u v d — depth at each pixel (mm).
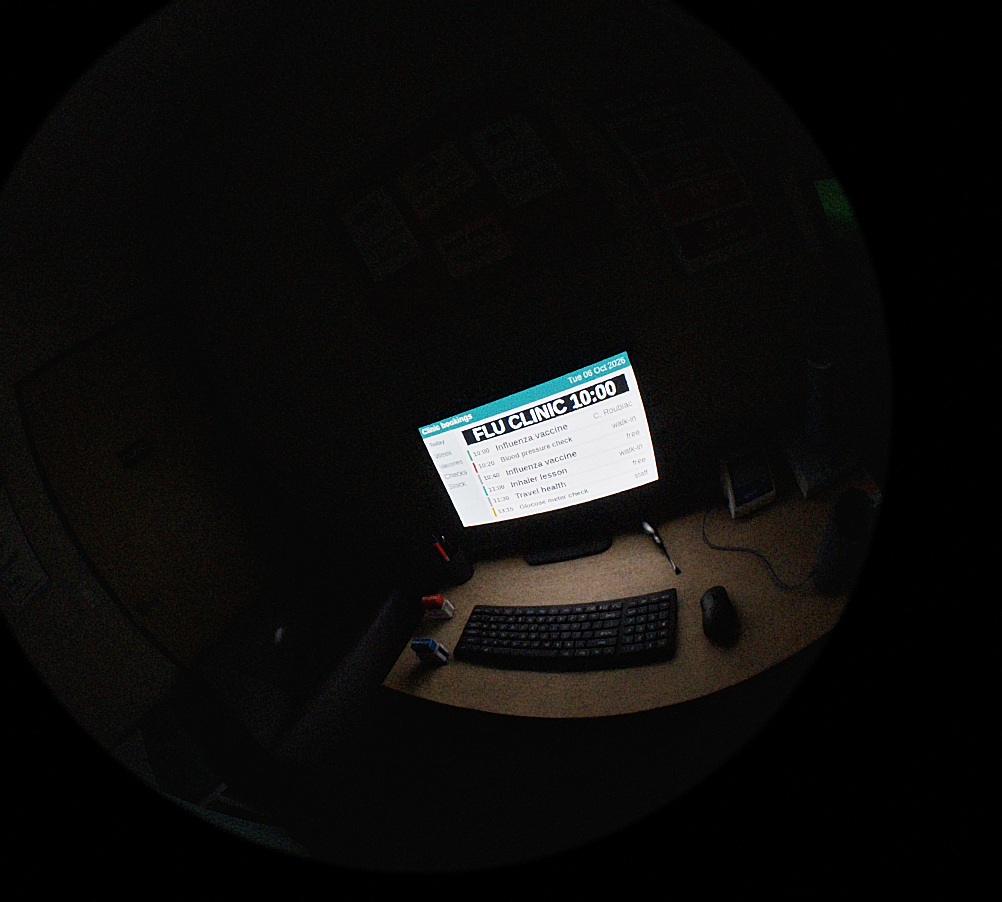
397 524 1179
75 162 321
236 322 1109
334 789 468
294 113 631
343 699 536
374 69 494
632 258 512
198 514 1129
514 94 423
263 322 1036
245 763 498
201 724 557
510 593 620
